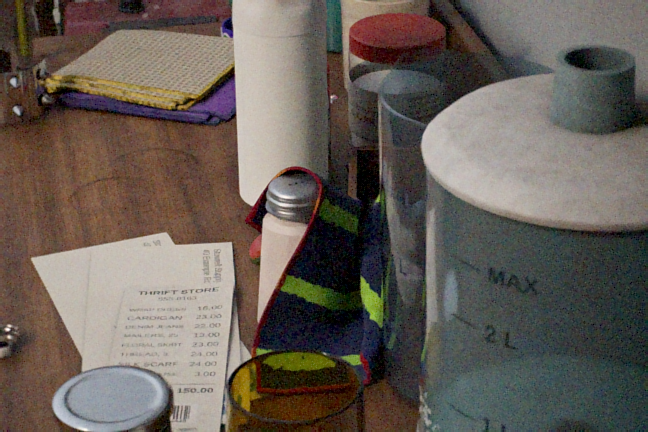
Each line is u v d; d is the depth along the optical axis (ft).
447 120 2.733
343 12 4.883
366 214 3.893
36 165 4.589
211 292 3.922
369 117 4.514
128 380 3.146
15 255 4.132
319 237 3.632
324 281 3.675
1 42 5.411
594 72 2.598
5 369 3.669
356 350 3.706
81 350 3.732
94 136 4.754
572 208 2.490
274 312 3.650
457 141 2.657
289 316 3.669
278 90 3.997
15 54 5.317
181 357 3.681
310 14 3.940
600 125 2.626
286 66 3.970
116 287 3.974
